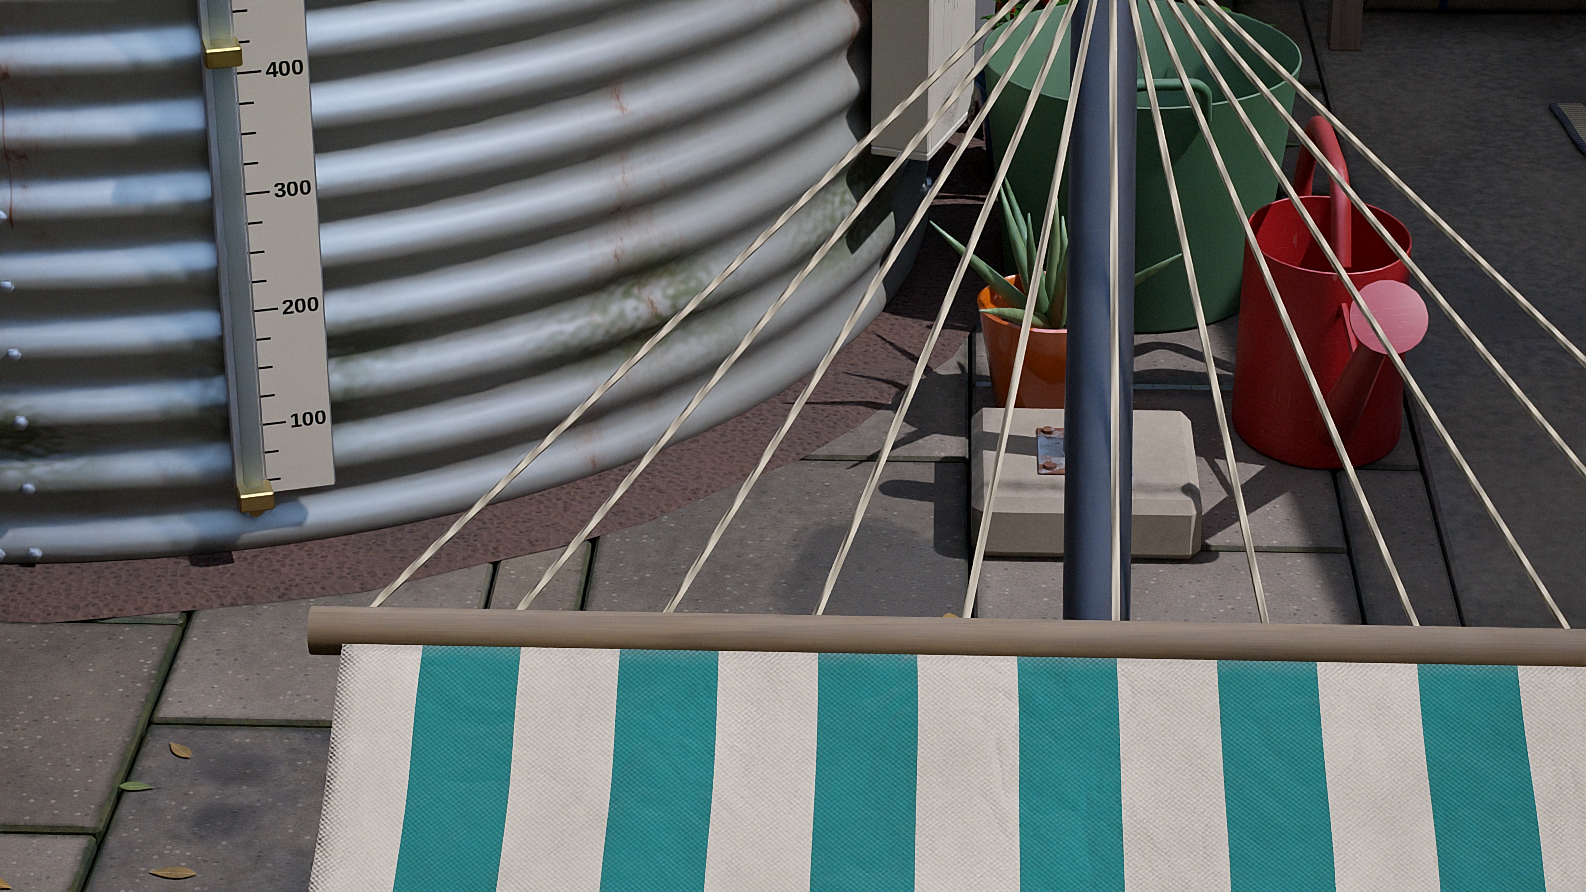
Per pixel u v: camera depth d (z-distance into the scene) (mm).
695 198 3951
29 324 3674
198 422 3735
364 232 3709
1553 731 1960
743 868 1905
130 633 3659
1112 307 2092
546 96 3751
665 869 1902
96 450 3743
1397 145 4870
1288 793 1931
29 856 3284
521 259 3816
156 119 3589
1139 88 4116
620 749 1961
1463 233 4593
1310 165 4110
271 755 3444
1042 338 3985
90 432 3724
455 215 3748
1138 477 3815
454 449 3852
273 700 3537
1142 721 1969
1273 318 3944
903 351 4260
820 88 4082
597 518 2049
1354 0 5170
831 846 1916
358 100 3642
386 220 3718
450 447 3846
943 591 3736
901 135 4163
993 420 3940
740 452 4018
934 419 4105
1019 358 2080
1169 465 3840
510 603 3716
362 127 3655
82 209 3611
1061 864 1903
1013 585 3749
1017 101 4235
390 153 3688
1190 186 4212
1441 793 1934
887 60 4130
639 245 3895
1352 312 3641
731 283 4017
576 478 3952
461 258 3776
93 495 3752
